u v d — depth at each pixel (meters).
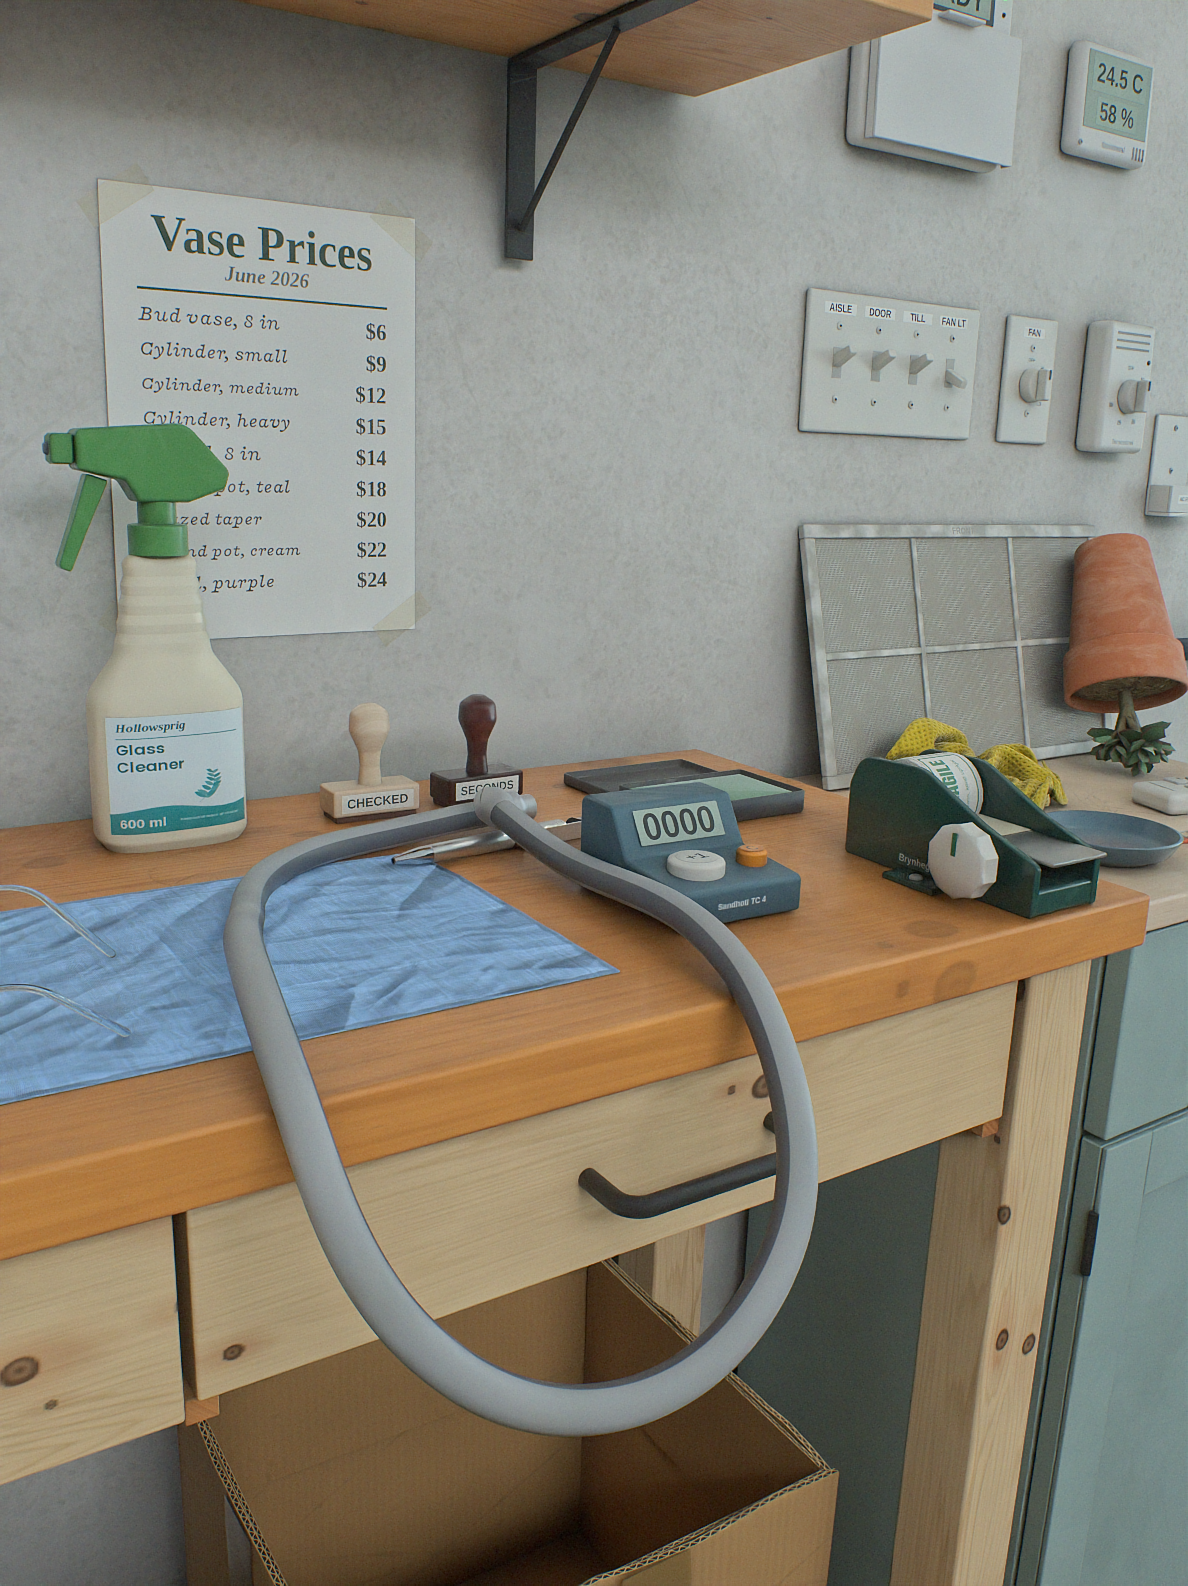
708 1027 0.593
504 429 0.970
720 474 1.086
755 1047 0.612
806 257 1.085
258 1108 0.485
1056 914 0.725
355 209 0.874
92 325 0.802
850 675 1.166
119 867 0.755
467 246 0.922
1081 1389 0.981
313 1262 0.536
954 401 1.204
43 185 0.770
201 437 0.851
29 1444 0.485
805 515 1.145
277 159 0.839
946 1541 0.858
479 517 0.975
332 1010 0.570
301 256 0.860
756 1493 0.906
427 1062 0.526
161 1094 0.493
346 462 0.909
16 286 0.774
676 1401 0.478
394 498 0.934
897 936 0.684
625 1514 1.074
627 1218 0.627
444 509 0.958
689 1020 0.586
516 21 0.818
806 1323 1.225
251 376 0.860
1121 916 0.752
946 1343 0.840
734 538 1.108
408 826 0.805
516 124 0.906
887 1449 1.149
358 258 0.881
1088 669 1.243
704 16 0.797
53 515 0.814
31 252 0.774
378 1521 1.029
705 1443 0.955
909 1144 0.732
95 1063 0.513
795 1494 0.817
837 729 1.157
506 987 0.600
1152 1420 1.067
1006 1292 0.811
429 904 0.707
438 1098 0.521
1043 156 1.207
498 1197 0.581
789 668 1.174
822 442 1.137
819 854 0.824
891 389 1.159
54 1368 0.484
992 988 0.742
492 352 0.951
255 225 0.840
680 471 1.063
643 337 1.017
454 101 0.894
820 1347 1.212
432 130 0.890
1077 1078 0.938
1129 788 1.197
